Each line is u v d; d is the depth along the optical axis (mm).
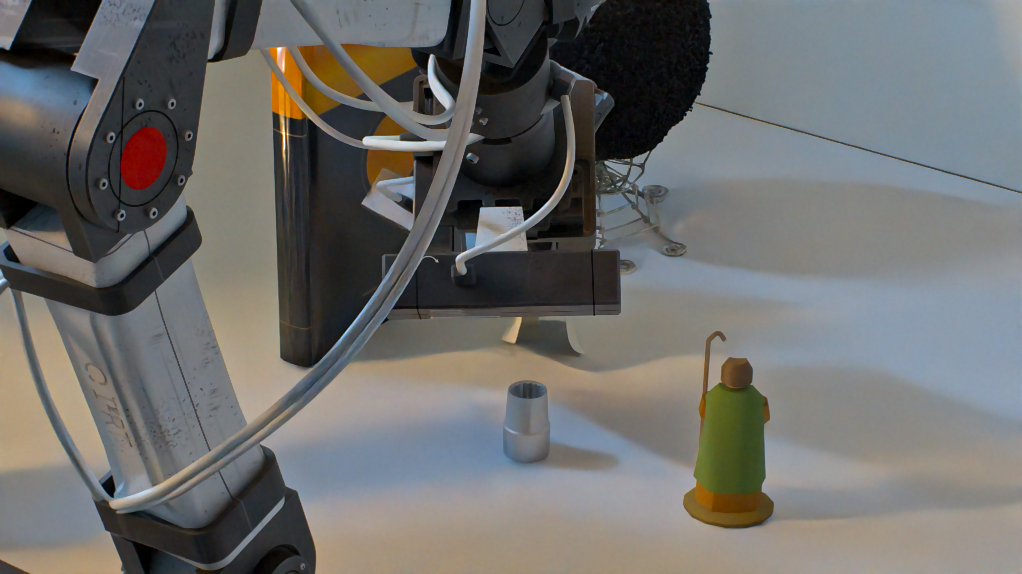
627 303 1777
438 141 1148
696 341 1726
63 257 1013
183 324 1065
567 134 1243
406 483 1551
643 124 1799
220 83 2142
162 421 1073
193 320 1070
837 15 2001
